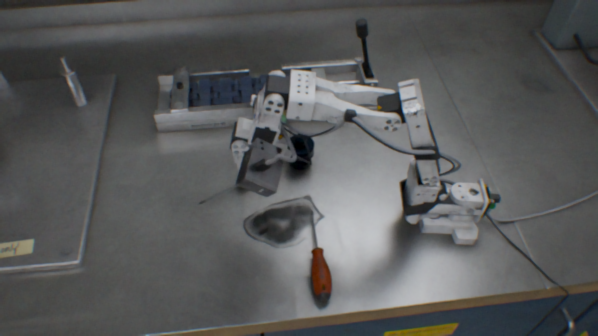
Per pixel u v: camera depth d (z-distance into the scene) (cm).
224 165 79.0
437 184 62.6
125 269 66.2
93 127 82.4
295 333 74.4
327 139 83.2
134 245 68.8
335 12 110.0
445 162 80.1
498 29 106.7
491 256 68.4
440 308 66.5
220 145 81.9
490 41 103.6
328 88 54.3
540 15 111.0
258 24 106.3
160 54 98.6
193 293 64.0
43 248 66.5
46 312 61.9
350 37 103.5
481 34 105.3
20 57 97.6
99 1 102.7
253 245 69.1
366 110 53.2
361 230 71.0
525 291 65.0
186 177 77.2
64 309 62.2
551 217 73.0
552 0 115.7
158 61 97.1
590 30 96.9
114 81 91.1
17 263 64.9
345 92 54.8
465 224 69.3
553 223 72.3
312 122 86.0
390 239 70.1
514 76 95.7
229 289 64.5
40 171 75.7
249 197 74.8
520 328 87.0
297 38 103.0
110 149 81.0
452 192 66.5
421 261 67.7
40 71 94.6
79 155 78.1
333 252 68.5
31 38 102.0
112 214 72.2
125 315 61.8
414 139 55.4
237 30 104.7
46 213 70.5
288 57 98.5
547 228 71.7
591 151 82.4
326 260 67.7
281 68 89.8
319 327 73.8
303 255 68.1
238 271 66.3
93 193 73.6
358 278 65.9
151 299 63.4
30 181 74.4
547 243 69.9
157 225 71.1
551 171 79.2
